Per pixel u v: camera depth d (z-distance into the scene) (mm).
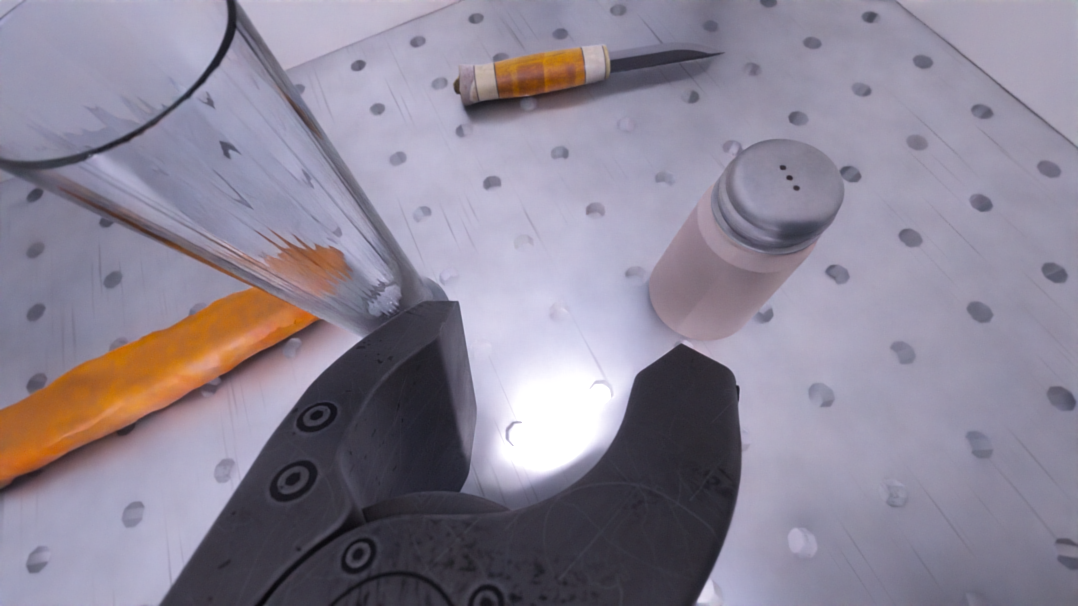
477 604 63
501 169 286
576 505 75
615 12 339
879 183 260
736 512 204
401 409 113
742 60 304
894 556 193
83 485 233
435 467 138
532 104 314
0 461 215
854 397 218
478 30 336
